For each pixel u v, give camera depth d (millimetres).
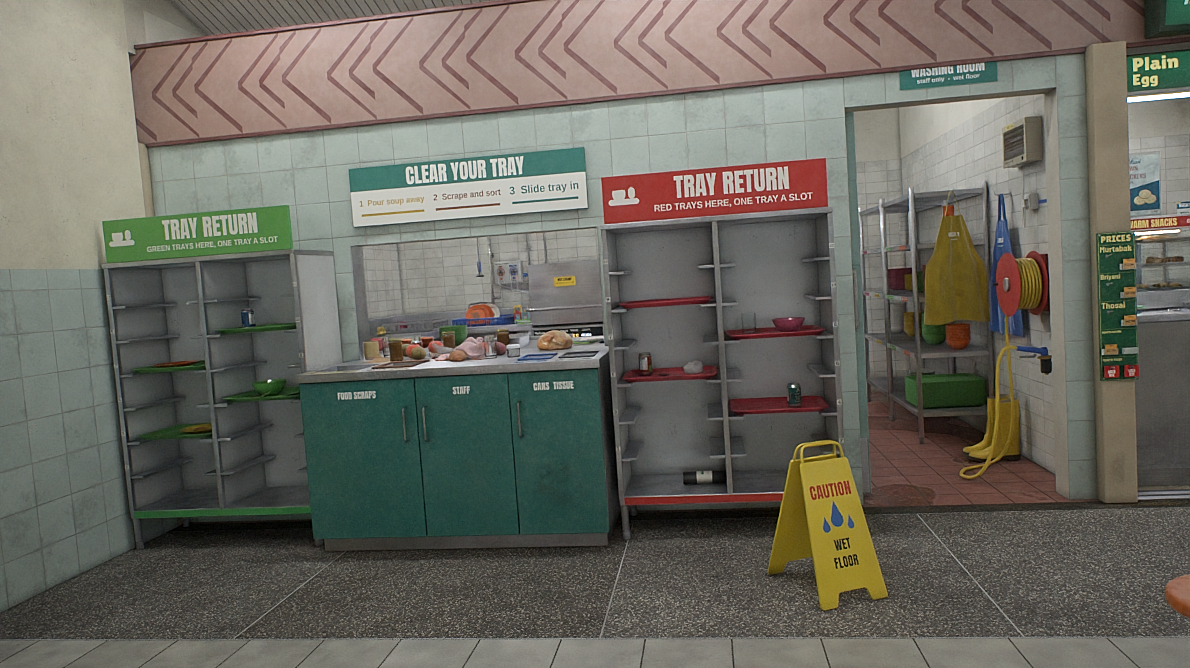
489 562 3620
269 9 4874
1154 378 3982
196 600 3400
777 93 4000
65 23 3961
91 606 3414
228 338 4210
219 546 4138
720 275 4045
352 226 4366
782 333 3650
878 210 6679
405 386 3746
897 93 3920
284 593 3411
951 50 3853
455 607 3136
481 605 3138
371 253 7442
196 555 4014
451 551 3807
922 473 4607
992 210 5108
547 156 4165
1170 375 3970
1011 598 2872
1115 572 3037
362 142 4323
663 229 4005
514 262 7841
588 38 4092
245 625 3101
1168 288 4153
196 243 4000
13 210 3598
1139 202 4199
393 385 3754
